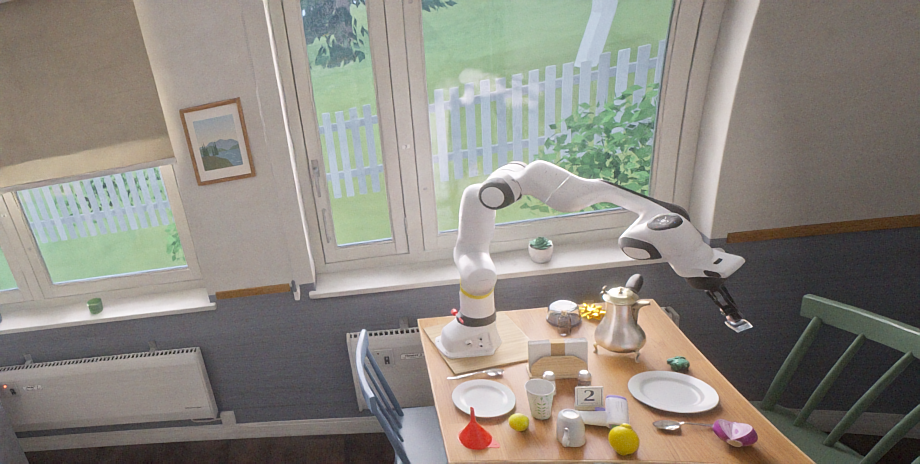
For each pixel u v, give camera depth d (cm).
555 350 224.4
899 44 222.2
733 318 193.9
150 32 253.1
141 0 248.2
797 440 226.6
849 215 244.7
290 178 271.0
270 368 320.7
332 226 295.4
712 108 242.9
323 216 287.8
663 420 202.6
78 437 367.1
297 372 318.8
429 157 272.6
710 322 269.6
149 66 255.4
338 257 301.8
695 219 261.7
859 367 269.5
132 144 272.2
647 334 236.6
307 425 332.1
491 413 217.9
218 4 243.8
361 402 308.3
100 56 257.2
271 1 254.2
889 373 211.9
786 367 230.7
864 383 272.2
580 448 200.7
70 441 369.7
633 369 223.7
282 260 290.3
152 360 321.2
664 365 222.6
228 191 278.9
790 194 243.5
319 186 281.3
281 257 289.7
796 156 237.7
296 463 320.7
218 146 268.9
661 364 223.2
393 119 267.5
